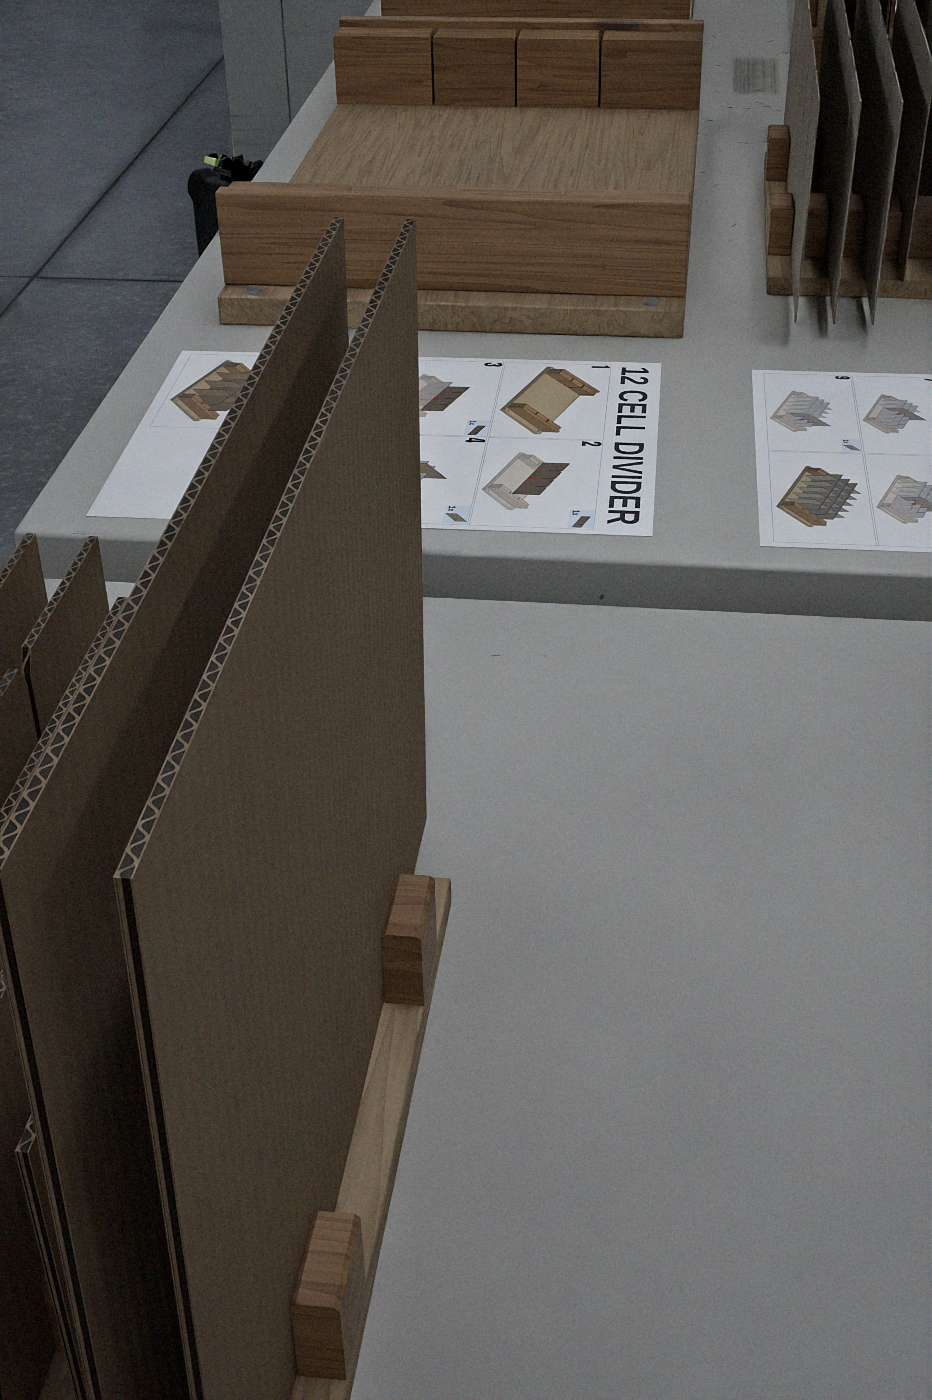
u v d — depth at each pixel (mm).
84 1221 353
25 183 4051
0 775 540
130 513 892
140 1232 394
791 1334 497
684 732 732
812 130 1001
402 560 561
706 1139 555
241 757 361
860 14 1263
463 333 1068
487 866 665
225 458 420
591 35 1350
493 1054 586
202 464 410
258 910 388
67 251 3696
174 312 1103
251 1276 408
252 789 373
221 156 2522
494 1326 501
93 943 345
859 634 789
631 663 774
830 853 667
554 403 986
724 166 1307
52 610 578
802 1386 484
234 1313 393
